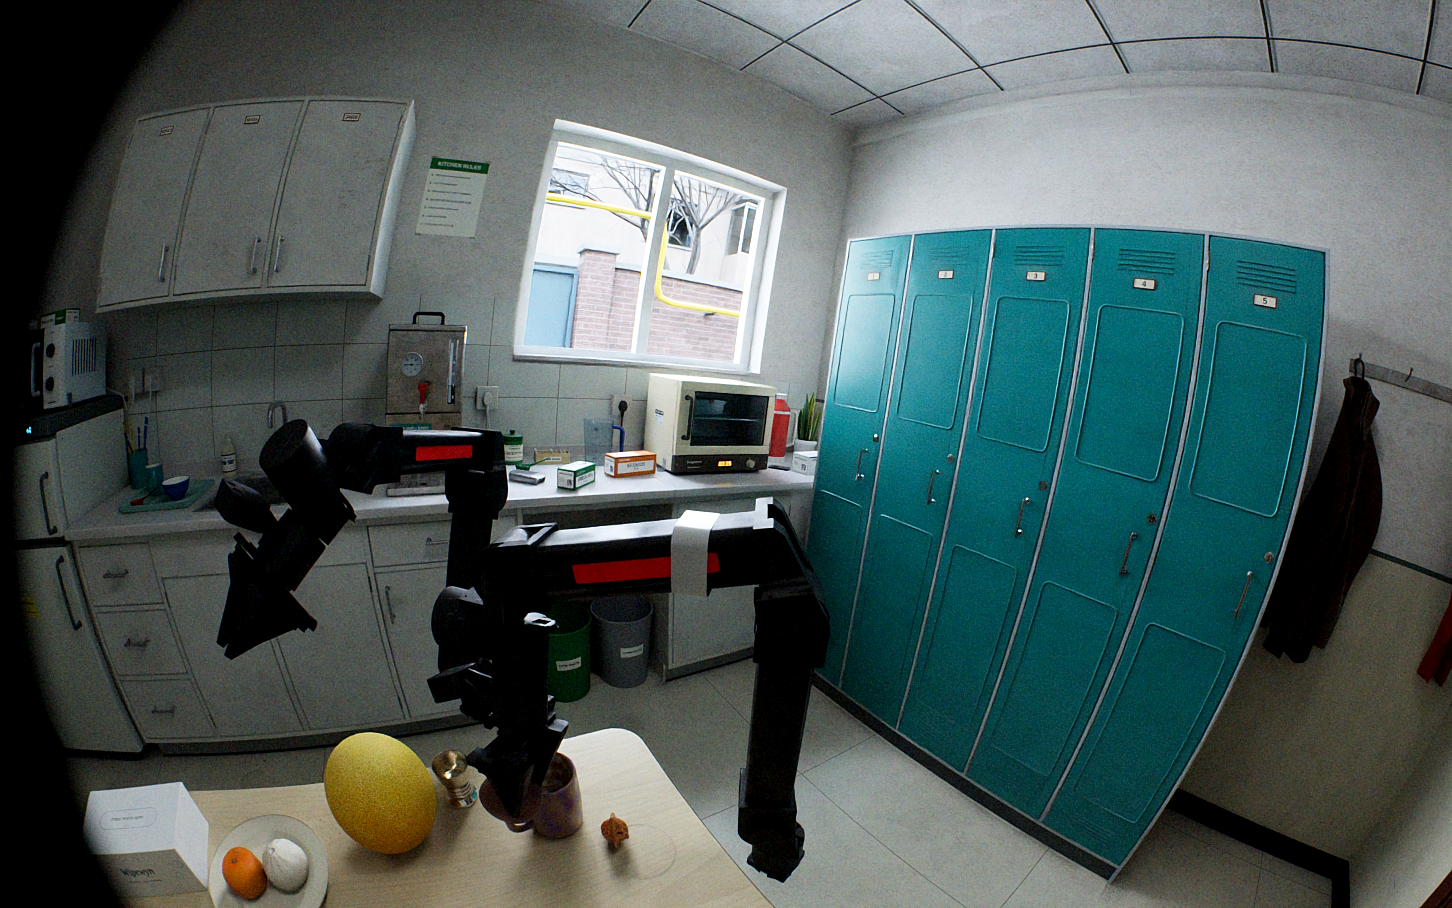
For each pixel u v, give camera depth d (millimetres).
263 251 657
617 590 365
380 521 1003
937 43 1442
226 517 186
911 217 2162
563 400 1806
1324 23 498
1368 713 858
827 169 2337
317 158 682
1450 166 452
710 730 1672
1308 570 973
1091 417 1163
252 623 218
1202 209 1225
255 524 217
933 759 1601
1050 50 1300
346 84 754
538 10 1122
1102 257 1088
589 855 442
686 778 1413
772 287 2346
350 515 331
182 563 515
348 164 769
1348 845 789
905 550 1647
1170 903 945
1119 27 1031
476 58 1066
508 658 363
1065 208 1610
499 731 362
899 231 2223
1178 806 1338
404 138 898
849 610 1859
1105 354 1119
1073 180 1563
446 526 1152
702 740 1610
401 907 264
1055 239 1177
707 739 1621
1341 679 956
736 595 1989
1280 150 951
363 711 1003
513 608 346
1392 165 642
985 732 1427
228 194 485
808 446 2462
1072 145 1534
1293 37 640
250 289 661
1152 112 1263
